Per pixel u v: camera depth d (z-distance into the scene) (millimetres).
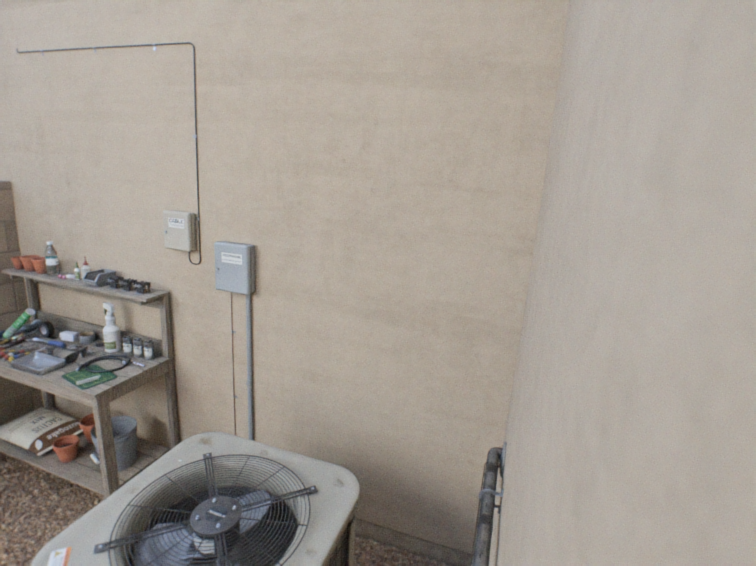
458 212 1764
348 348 2069
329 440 2225
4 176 2599
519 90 1594
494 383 1872
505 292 1773
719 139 183
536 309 1116
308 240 2012
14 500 2333
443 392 1959
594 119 556
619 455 261
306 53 1822
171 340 2399
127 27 2080
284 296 2121
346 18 1737
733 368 148
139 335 2461
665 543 179
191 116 2071
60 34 2224
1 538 2091
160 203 2245
